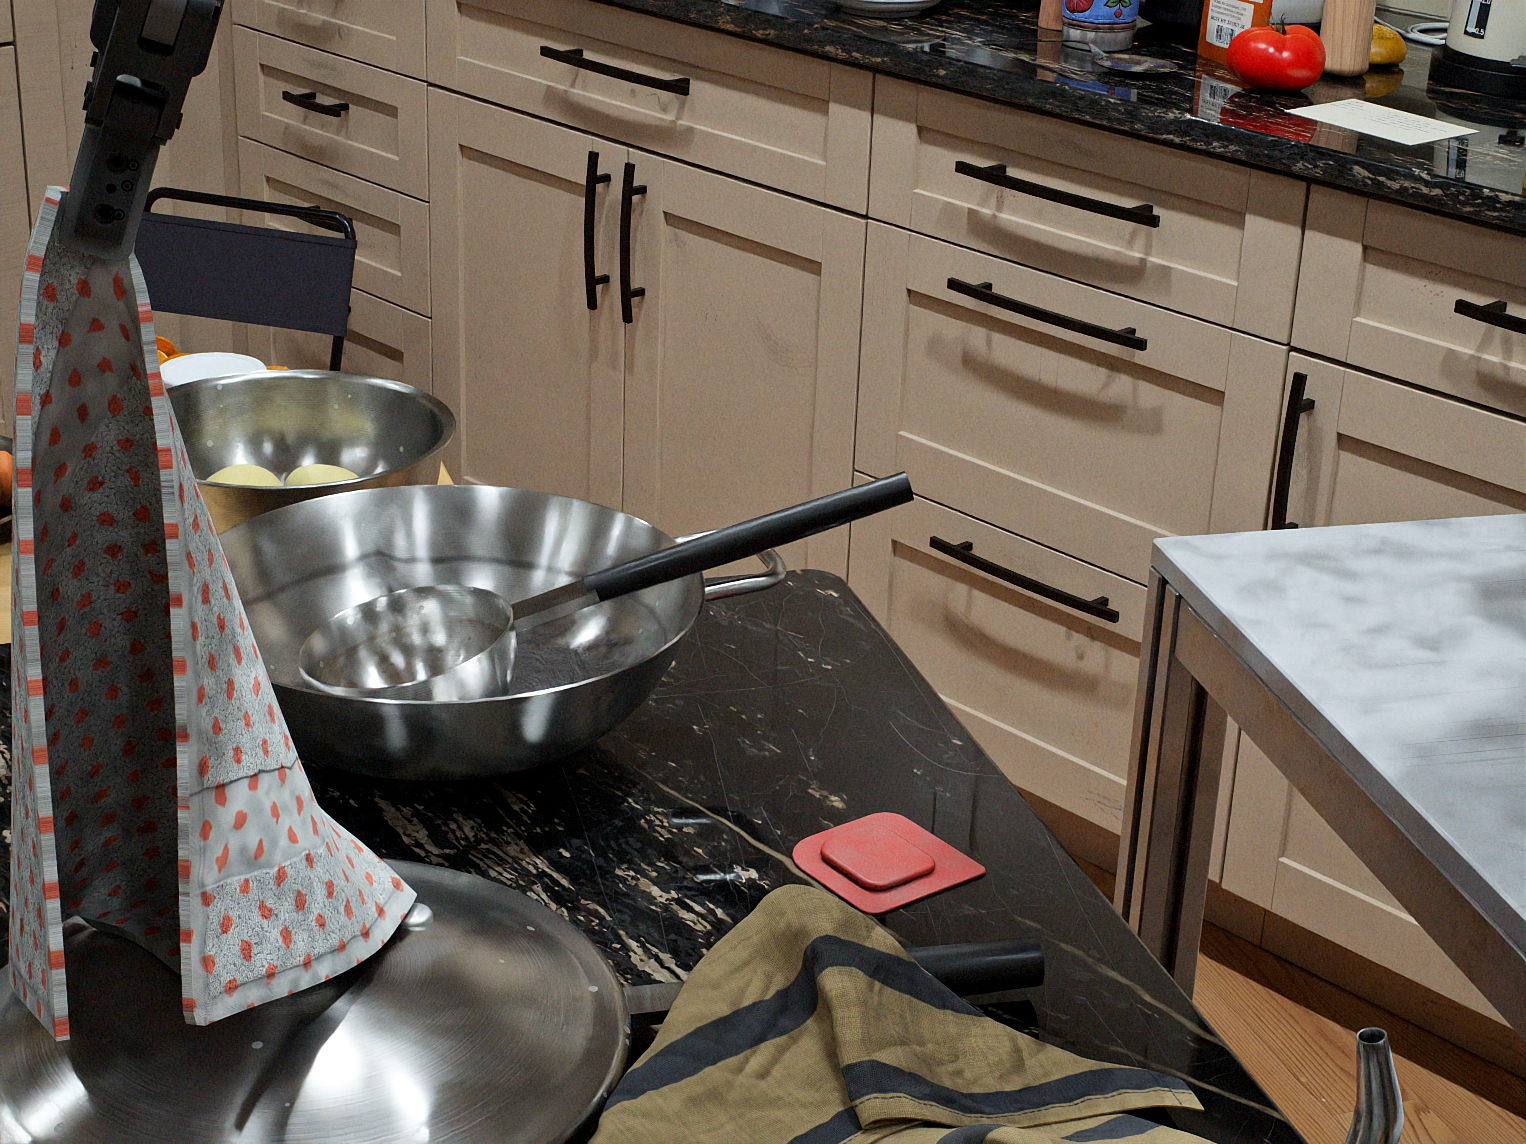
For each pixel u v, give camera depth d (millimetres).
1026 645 2757
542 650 1209
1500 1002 1052
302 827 859
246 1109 833
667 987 948
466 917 947
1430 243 2249
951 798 1128
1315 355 2385
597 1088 875
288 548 1203
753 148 2857
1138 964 1007
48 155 3494
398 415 1474
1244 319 2420
